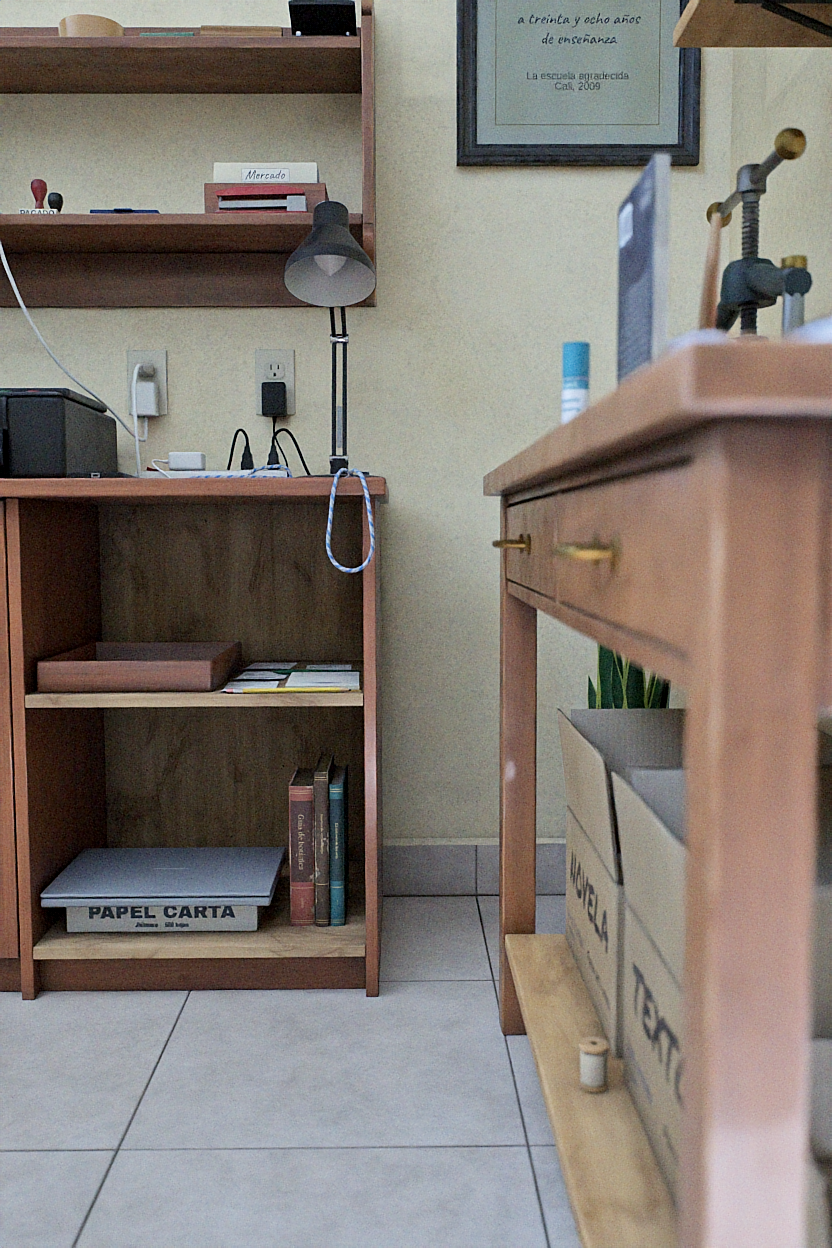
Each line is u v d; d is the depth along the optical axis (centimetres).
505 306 194.8
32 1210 109.0
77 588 180.1
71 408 164.2
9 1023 150.7
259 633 195.0
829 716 149.9
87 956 157.5
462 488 197.2
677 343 63.5
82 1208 109.3
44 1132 123.2
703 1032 48.1
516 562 128.3
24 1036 146.8
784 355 42.8
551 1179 113.8
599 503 74.7
